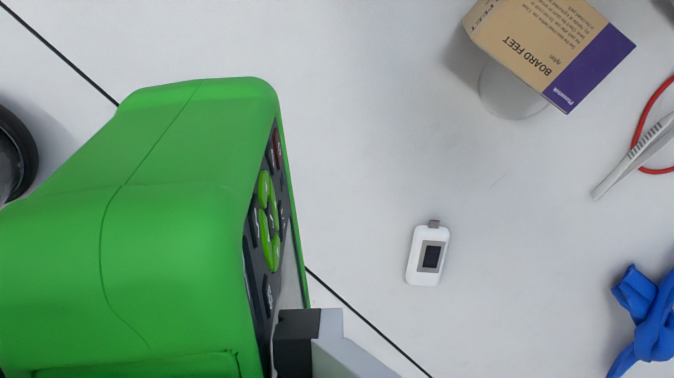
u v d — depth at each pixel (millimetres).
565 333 530
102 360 107
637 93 412
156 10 379
